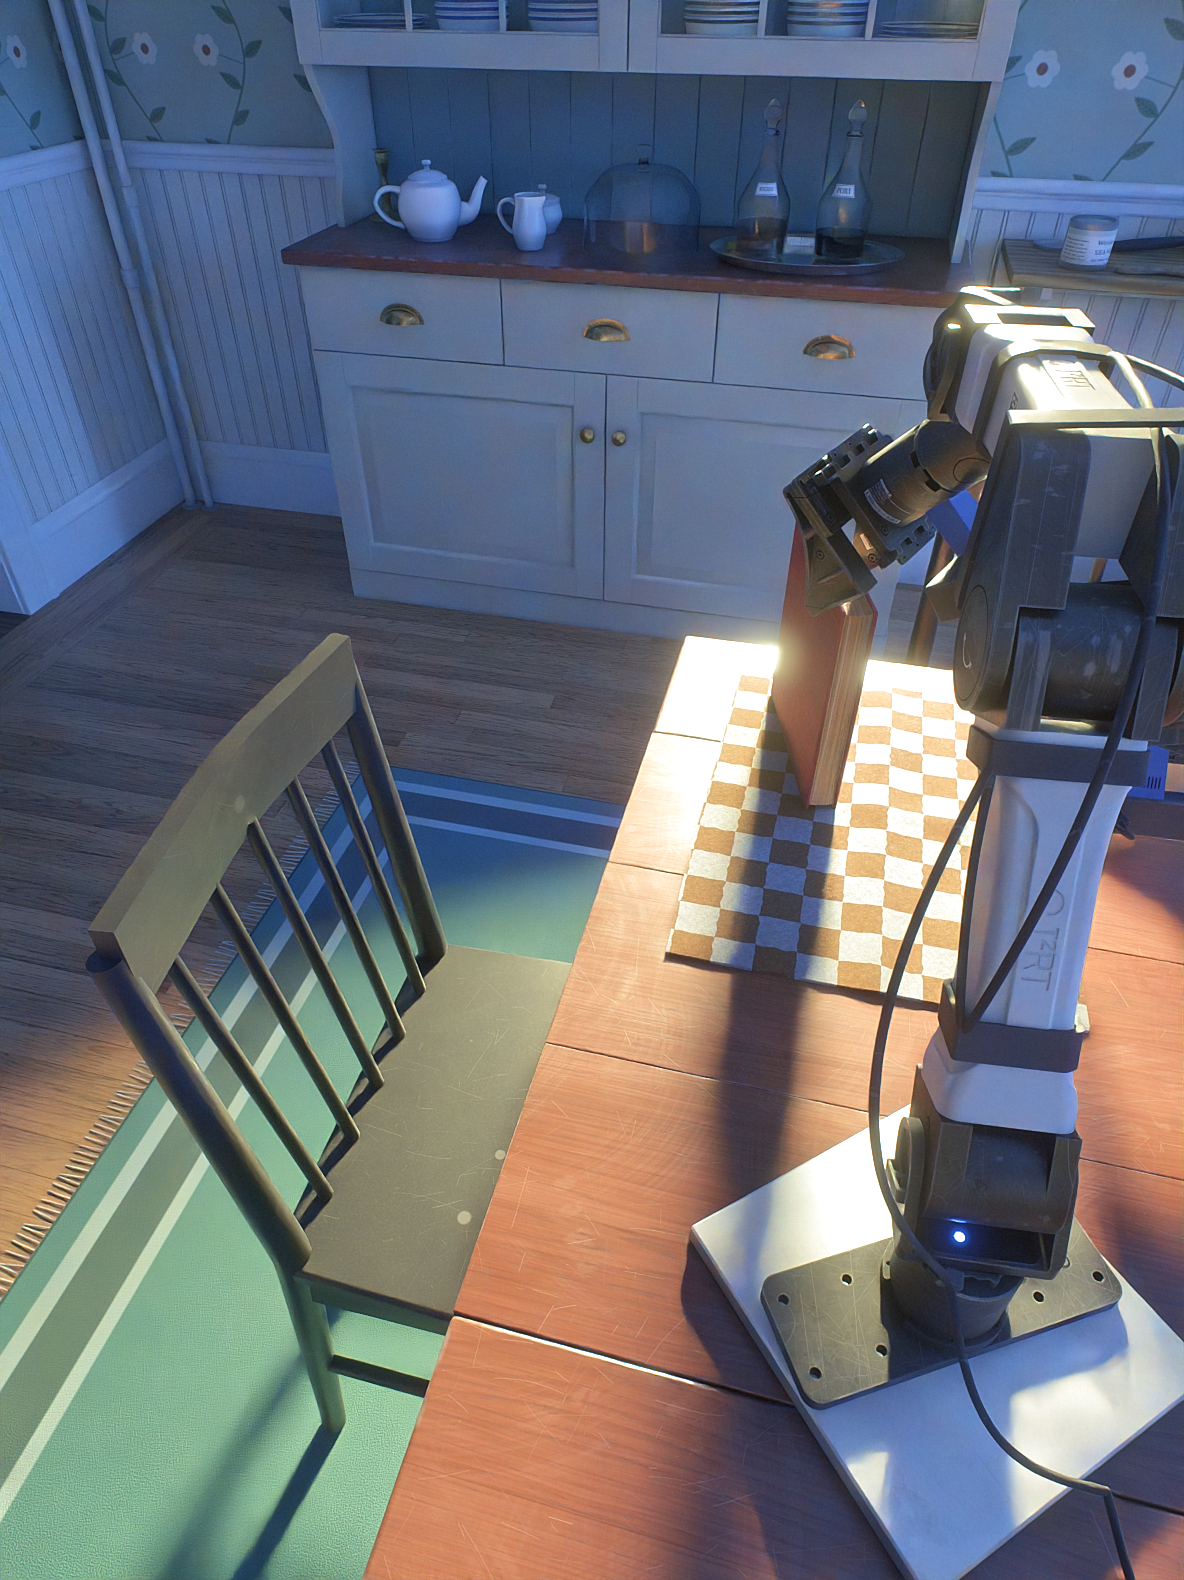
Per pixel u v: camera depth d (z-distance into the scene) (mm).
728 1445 535
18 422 2540
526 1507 513
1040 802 451
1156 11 1948
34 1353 1263
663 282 2007
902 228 2242
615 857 879
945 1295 518
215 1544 1112
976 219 2232
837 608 798
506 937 1792
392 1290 878
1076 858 454
